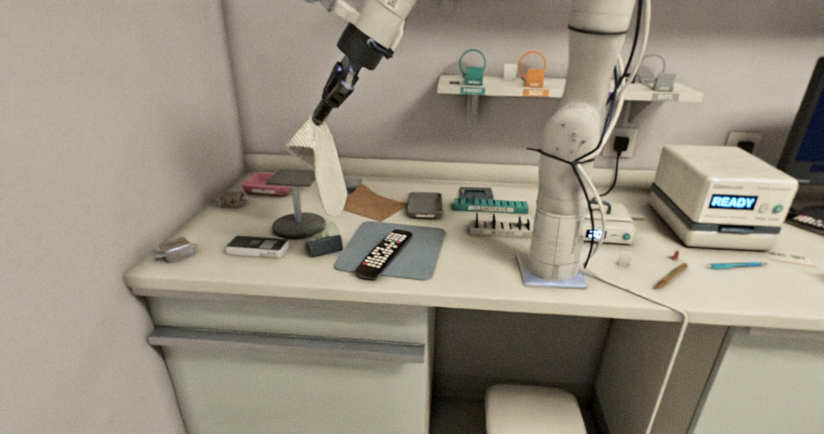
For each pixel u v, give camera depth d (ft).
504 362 5.620
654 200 3.986
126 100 2.966
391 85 4.261
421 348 3.207
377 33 2.399
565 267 2.949
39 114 2.353
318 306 3.026
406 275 3.036
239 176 4.587
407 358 3.163
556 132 2.595
